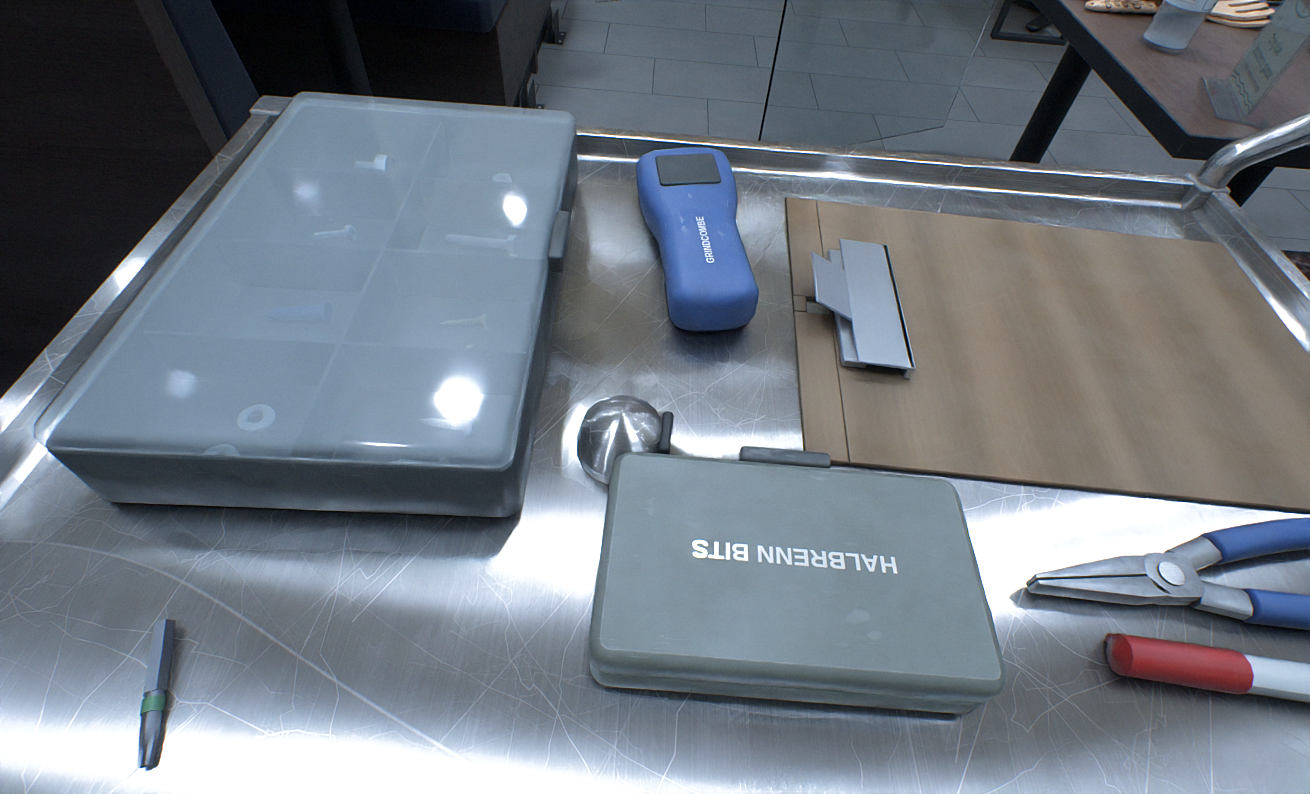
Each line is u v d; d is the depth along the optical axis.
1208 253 0.463
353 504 0.279
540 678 0.248
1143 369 0.381
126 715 0.230
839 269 0.397
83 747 0.223
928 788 0.235
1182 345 0.397
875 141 2.273
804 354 0.367
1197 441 0.348
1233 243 0.469
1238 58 0.965
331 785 0.221
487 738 0.234
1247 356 0.395
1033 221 0.478
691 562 0.248
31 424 0.293
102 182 0.699
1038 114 1.702
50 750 0.221
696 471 0.275
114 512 0.278
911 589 0.248
